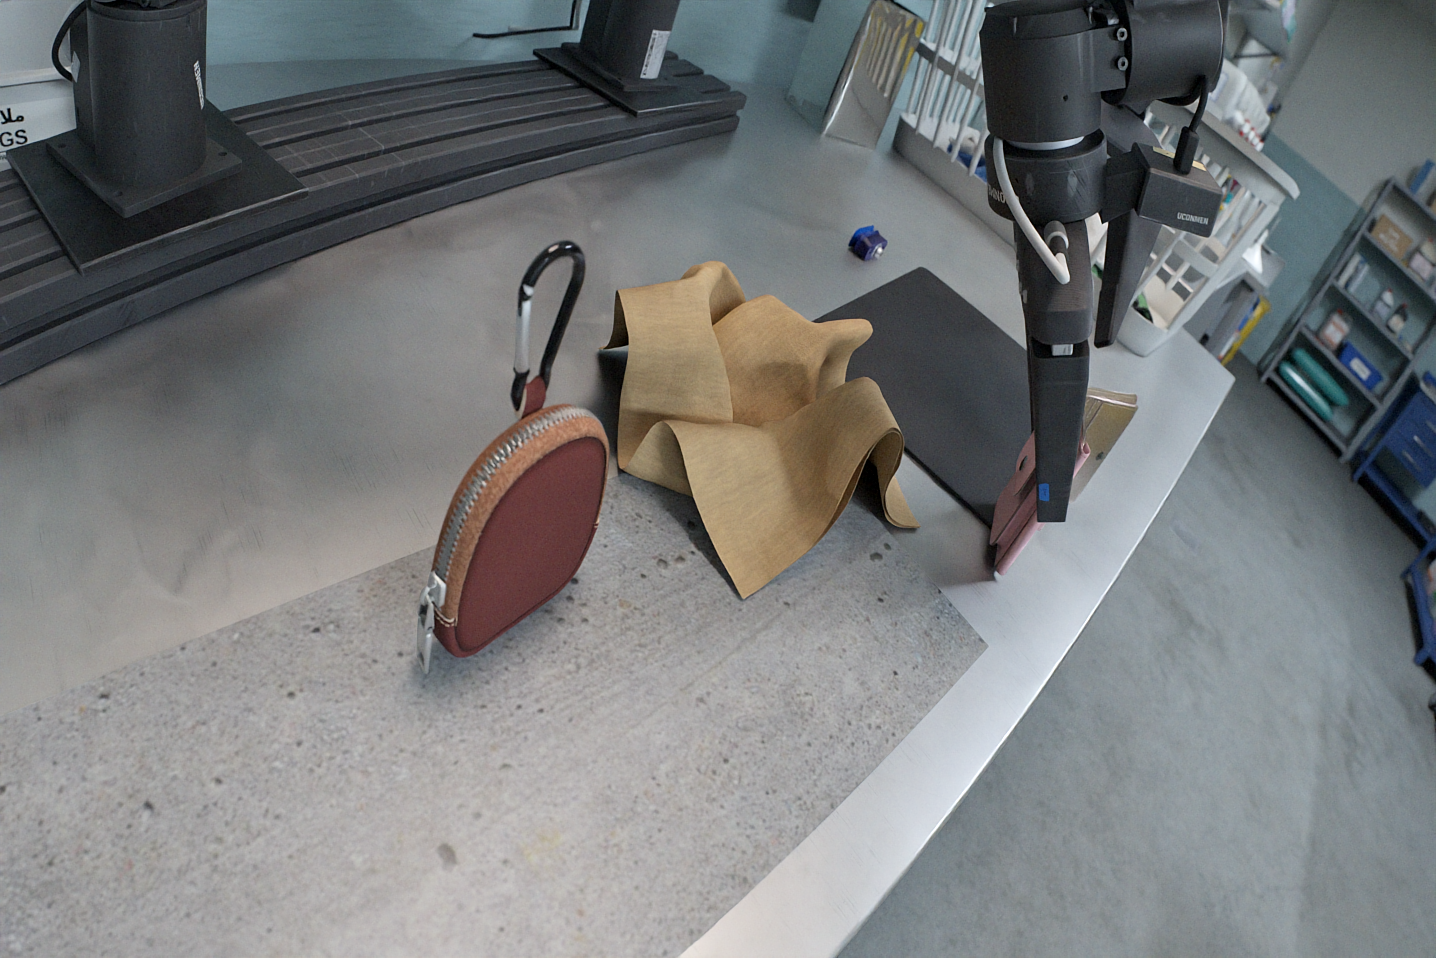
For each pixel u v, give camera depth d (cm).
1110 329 47.3
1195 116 30.0
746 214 68.2
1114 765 169.5
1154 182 31.3
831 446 38.6
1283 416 486.8
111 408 28.9
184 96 31.1
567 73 65.3
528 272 21.7
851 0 89.5
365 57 65.0
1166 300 109.1
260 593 26.7
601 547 35.2
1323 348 477.8
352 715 25.2
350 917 20.7
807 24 104.5
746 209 69.0
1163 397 83.8
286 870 20.8
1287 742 205.6
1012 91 31.1
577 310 47.6
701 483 36.9
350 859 21.9
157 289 32.7
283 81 55.4
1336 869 172.9
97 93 28.6
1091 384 75.2
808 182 81.2
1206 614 237.2
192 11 29.4
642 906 24.8
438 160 47.0
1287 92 477.4
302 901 20.4
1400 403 462.4
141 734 21.2
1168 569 246.7
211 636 24.6
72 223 28.8
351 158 43.0
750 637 34.9
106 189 30.6
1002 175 32.4
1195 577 251.7
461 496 23.8
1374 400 455.4
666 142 72.3
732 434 38.1
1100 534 54.4
